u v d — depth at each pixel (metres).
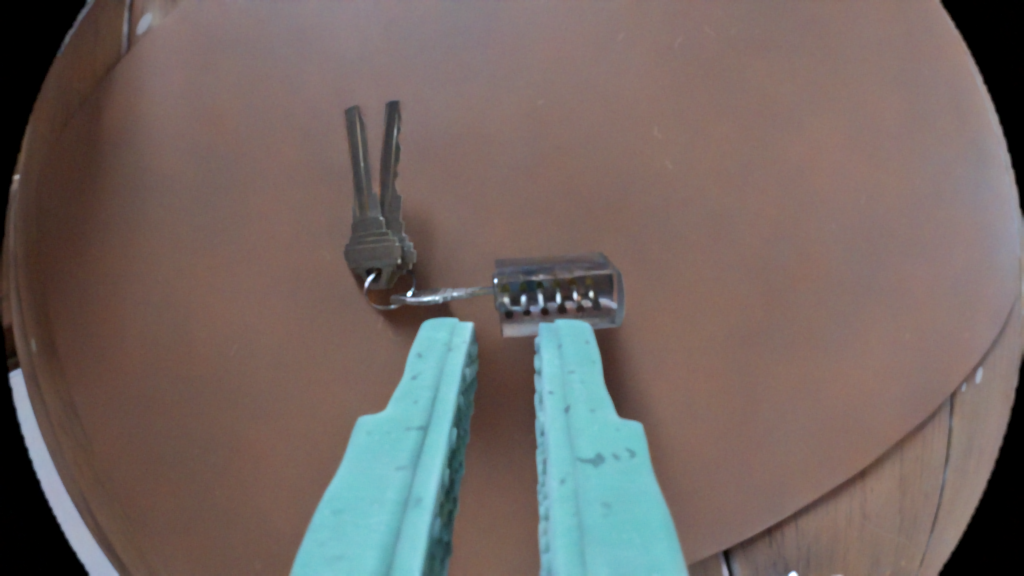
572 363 0.078
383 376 0.153
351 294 0.151
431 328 0.090
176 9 0.140
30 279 0.158
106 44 0.144
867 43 0.137
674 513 0.157
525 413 0.154
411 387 0.071
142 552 0.172
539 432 0.075
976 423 0.156
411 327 0.152
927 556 0.166
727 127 0.143
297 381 0.154
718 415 0.153
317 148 0.146
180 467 0.160
